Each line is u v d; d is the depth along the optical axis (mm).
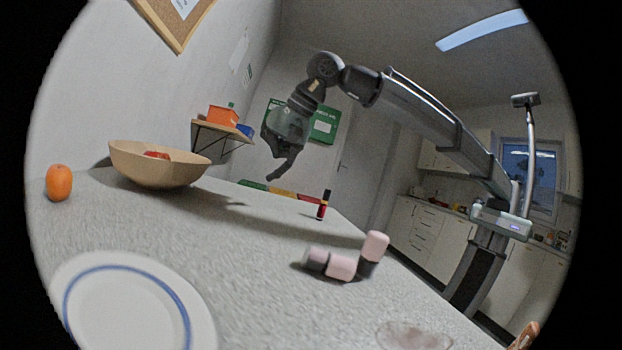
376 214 2457
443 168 1898
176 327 61
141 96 311
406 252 1916
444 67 1281
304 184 2178
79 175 128
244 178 2030
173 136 581
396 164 2400
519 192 378
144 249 118
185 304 80
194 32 394
